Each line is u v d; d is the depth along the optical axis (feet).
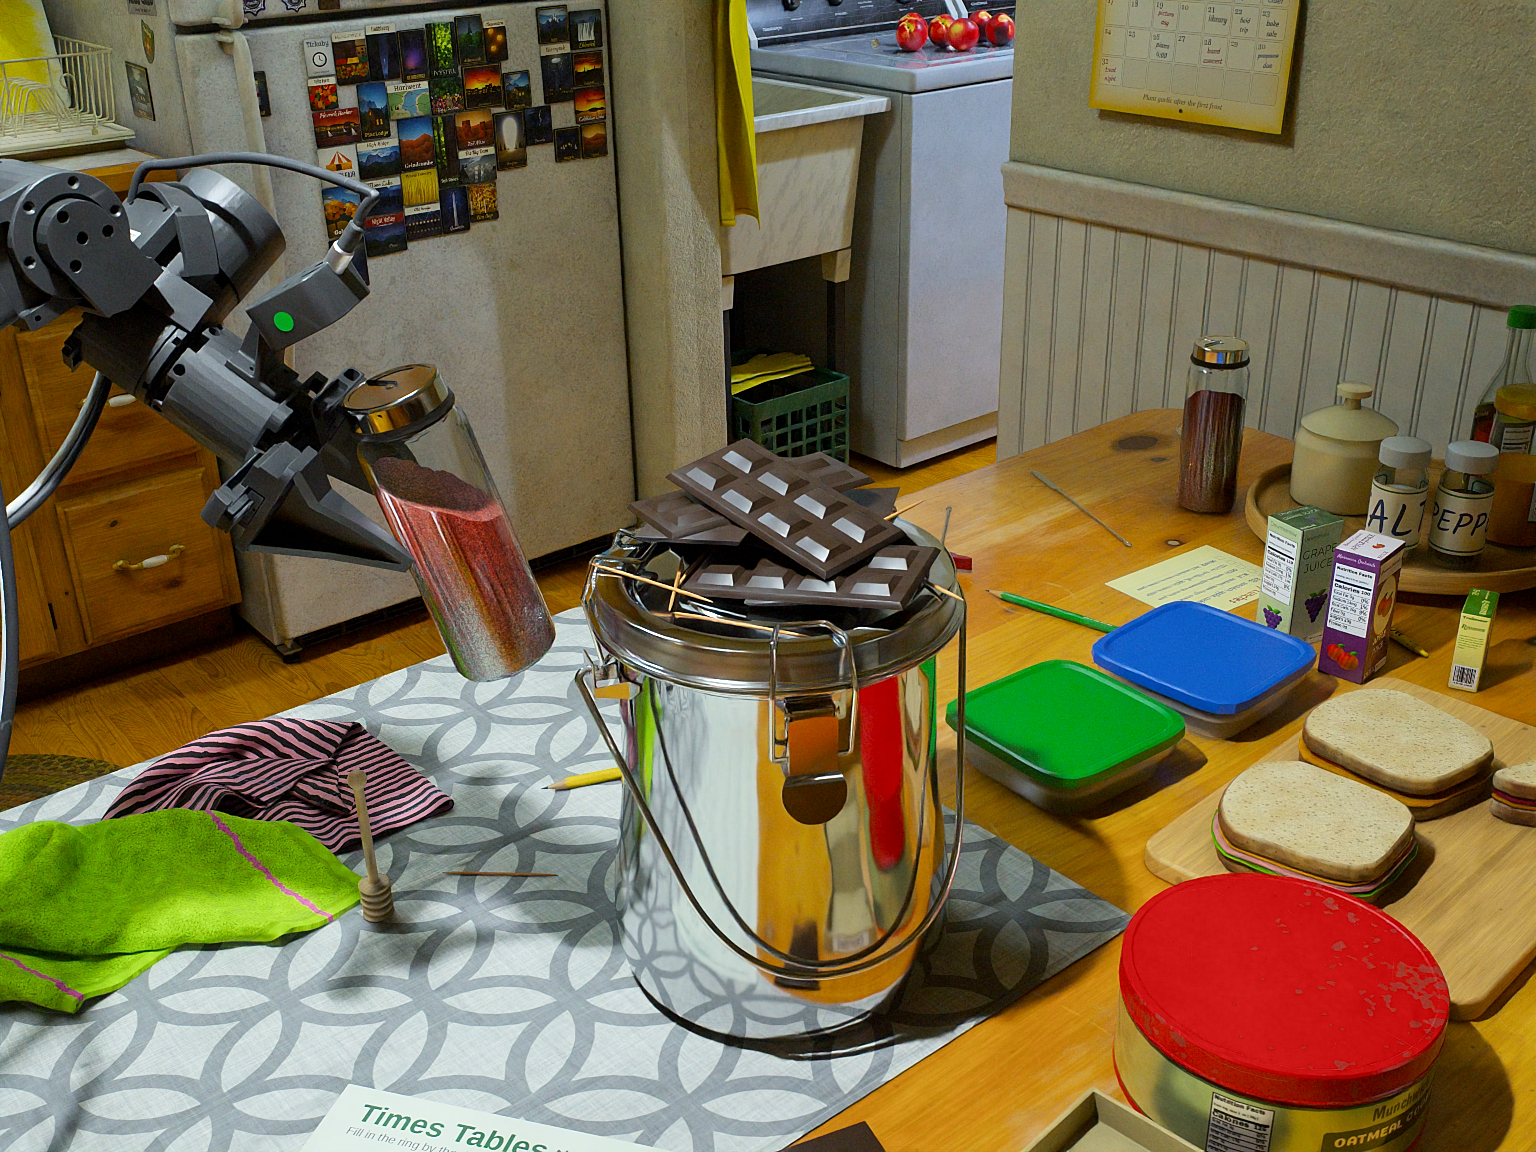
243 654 9.793
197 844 3.541
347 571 9.563
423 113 8.913
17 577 8.728
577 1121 2.856
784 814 2.795
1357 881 3.238
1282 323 6.500
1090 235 7.149
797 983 2.914
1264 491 5.166
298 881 3.492
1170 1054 2.711
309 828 3.684
